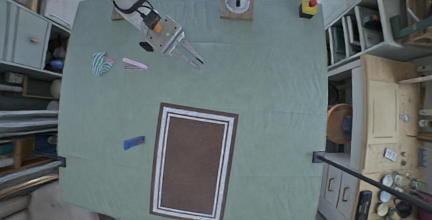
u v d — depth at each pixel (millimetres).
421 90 582
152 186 549
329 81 1333
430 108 580
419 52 551
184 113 559
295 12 579
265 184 555
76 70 567
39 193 816
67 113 561
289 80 569
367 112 576
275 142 561
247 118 563
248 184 555
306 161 559
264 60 571
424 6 489
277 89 568
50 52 976
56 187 816
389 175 551
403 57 622
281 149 560
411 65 592
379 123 571
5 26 606
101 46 571
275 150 560
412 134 579
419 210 546
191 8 578
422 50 518
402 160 575
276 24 577
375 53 646
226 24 576
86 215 833
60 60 998
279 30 576
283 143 561
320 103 566
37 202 814
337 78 1223
